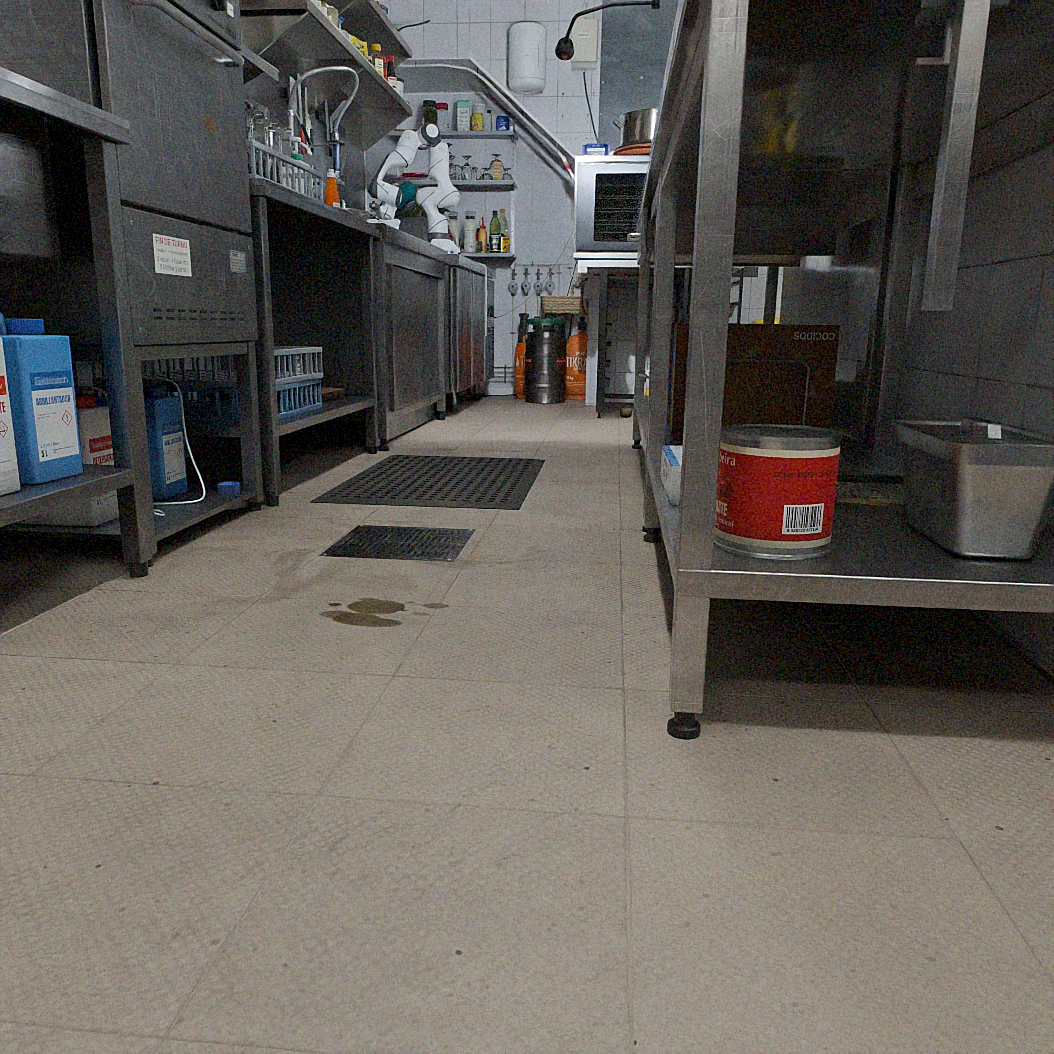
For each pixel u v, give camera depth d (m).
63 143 1.563
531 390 5.607
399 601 1.581
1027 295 1.385
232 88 2.037
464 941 0.713
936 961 0.698
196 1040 0.612
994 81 1.197
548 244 5.994
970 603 0.992
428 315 4.174
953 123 0.823
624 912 0.751
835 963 0.694
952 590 0.991
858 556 1.086
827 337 2.142
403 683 1.222
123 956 0.691
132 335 1.657
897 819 0.900
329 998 0.651
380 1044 0.610
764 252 2.462
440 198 4.794
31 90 1.298
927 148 1.643
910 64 1.126
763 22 0.979
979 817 0.906
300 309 3.328
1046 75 1.165
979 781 0.978
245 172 2.124
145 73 1.666
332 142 3.741
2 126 1.378
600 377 4.695
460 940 0.714
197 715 1.114
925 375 1.826
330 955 0.695
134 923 0.729
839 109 1.361
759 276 5.186
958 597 0.992
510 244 5.853
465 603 1.576
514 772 0.983
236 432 2.331
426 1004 0.647
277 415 2.346
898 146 1.629
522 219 5.973
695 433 0.981
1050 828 0.888
